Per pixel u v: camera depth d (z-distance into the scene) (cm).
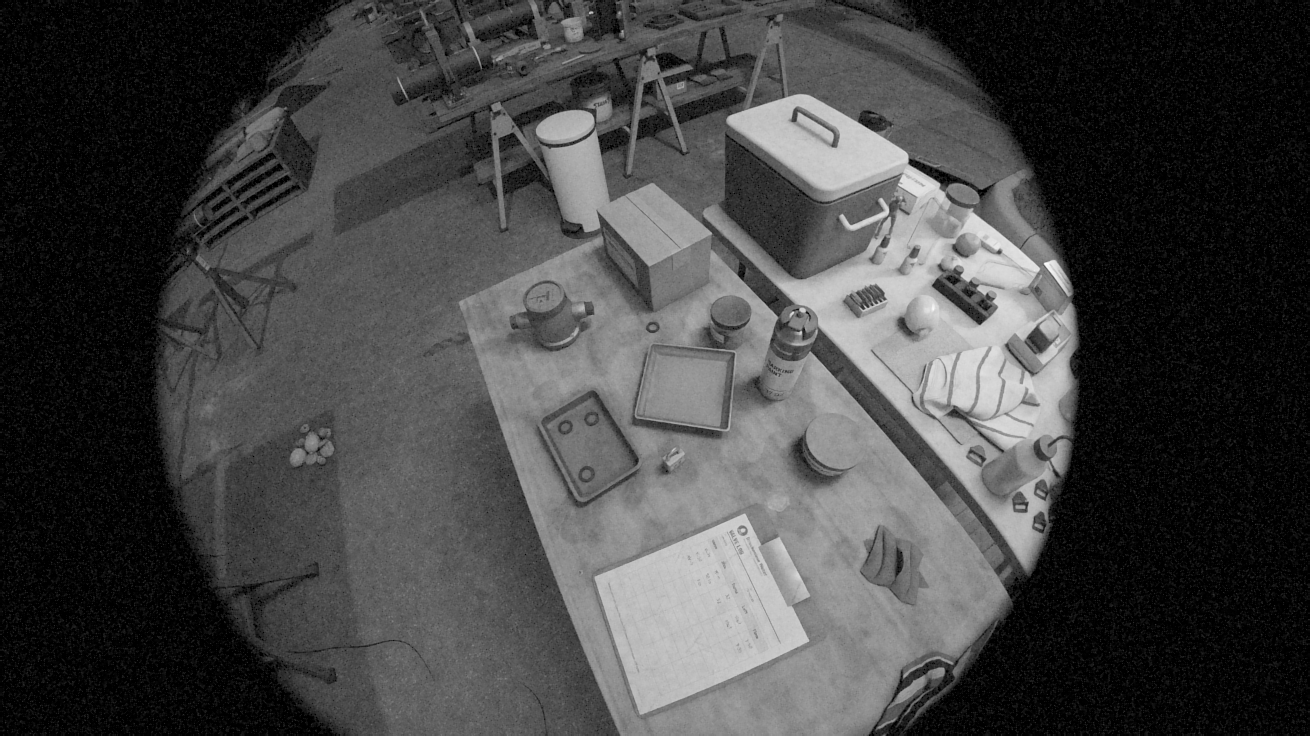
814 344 151.1
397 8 301.6
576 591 65.3
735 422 76.8
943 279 89.9
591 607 63.7
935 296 91.4
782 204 90.6
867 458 69.1
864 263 100.0
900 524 62.4
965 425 73.9
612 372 87.0
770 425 75.4
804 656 55.2
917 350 84.3
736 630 58.4
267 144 305.3
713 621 59.6
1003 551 63.2
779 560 62.1
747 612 59.5
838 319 92.3
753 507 67.8
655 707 54.5
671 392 81.3
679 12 212.3
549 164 205.4
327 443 185.0
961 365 78.5
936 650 51.4
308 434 187.8
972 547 58.0
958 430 73.7
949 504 113.5
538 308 83.4
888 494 65.3
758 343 85.3
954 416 75.3
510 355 93.8
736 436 75.3
